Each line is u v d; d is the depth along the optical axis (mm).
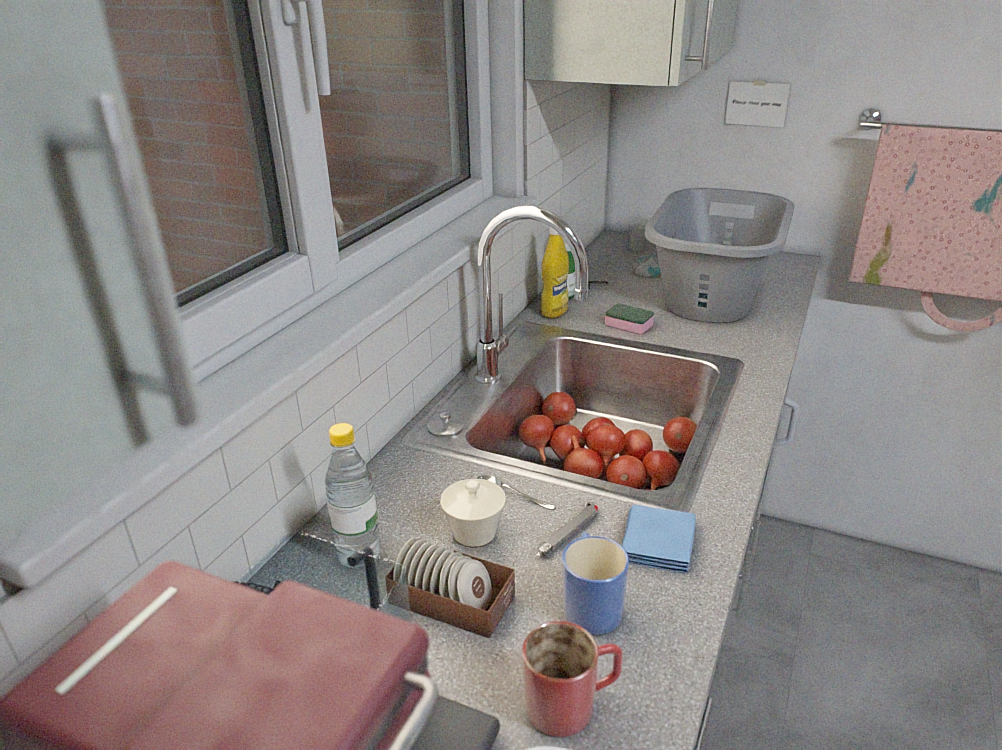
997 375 2047
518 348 1644
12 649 744
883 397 2202
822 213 2042
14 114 339
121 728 573
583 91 1916
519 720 862
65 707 590
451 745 804
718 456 1293
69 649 639
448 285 1443
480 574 1000
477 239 1455
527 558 1088
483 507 1078
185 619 665
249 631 615
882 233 1916
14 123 340
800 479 2434
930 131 1775
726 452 1303
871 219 1912
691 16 1470
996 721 1868
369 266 1302
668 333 1699
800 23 1863
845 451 2327
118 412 421
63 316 379
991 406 2090
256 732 536
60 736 570
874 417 2240
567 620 977
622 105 2128
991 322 1930
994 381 2057
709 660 929
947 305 2019
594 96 1999
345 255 1249
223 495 980
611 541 976
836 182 1993
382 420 1313
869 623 2141
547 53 1550
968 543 2299
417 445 1331
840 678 1985
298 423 1096
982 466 2176
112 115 334
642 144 2154
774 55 1917
